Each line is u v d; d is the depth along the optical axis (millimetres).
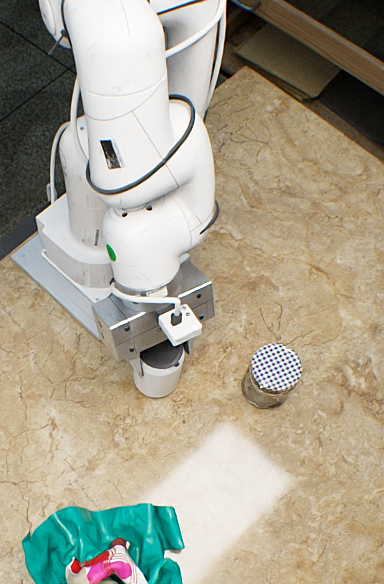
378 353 966
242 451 922
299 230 1040
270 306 996
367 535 878
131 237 689
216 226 1046
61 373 969
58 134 920
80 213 859
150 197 649
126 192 635
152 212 691
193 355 973
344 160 1084
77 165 768
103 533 886
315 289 1004
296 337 978
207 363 968
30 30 2418
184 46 632
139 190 634
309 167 1081
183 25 626
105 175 628
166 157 617
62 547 845
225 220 1049
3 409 953
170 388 922
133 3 520
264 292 1004
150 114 576
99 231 887
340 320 985
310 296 1000
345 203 1055
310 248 1028
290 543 878
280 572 866
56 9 573
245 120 1117
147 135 590
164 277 732
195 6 602
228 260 1025
